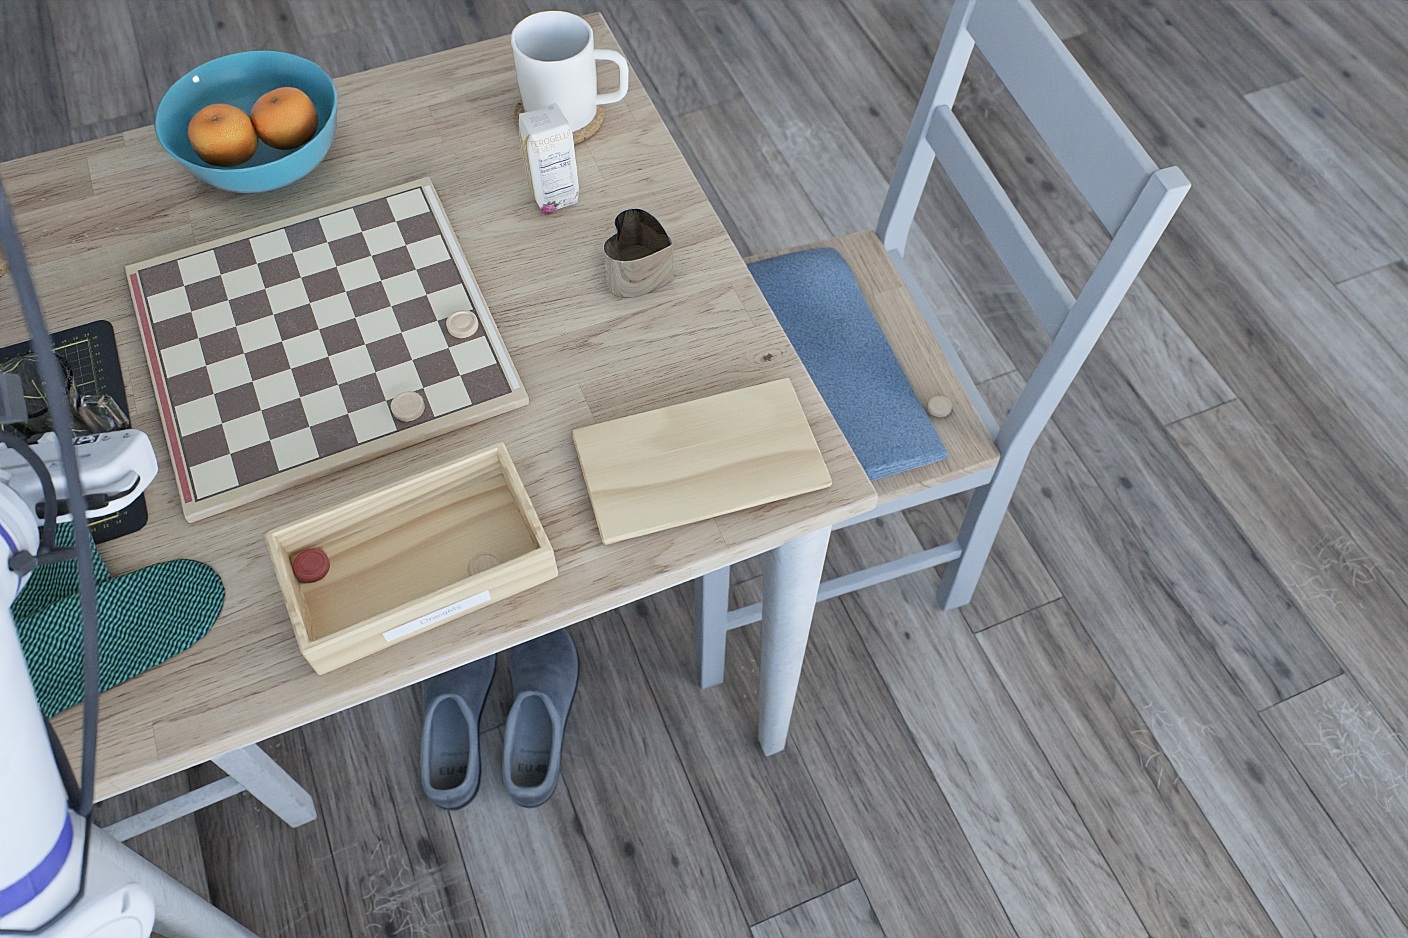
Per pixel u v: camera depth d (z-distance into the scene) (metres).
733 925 1.475
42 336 0.448
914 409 1.341
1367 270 2.086
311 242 1.088
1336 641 1.697
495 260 1.094
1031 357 1.970
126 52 2.358
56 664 0.866
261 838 1.525
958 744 1.606
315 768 1.576
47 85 2.302
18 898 0.584
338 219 1.104
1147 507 1.814
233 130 1.085
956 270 2.073
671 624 1.697
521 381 1.019
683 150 2.228
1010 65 1.174
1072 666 1.670
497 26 2.418
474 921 1.473
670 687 1.645
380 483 0.961
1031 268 1.210
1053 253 2.098
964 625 1.702
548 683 1.569
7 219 0.411
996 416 1.904
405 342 1.026
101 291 1.067
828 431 0.995
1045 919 1.484
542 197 1.106
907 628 1.698
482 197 1.138
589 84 1.143
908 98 2.316
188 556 0.922
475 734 1.552
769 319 1.060
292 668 0.873
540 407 1.004
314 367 1.010
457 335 1.026
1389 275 2.081
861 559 1.758
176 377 1.002
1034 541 1.779
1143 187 1.024
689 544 0.934
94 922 0.609
